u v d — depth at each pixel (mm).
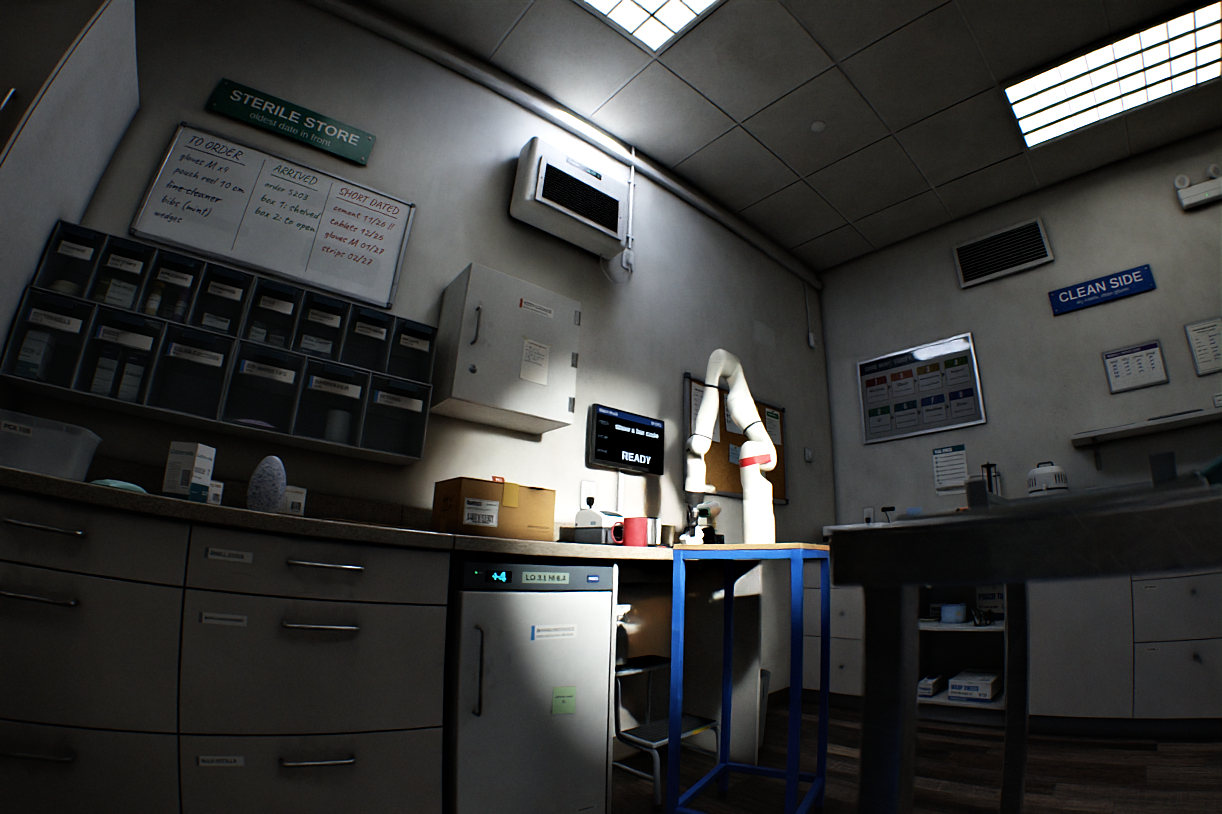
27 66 604
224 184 1360
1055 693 1758
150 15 1183
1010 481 2635
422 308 1801
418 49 1921
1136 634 1570
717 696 2055
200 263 1178
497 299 1735
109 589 721
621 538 1799
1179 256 2028
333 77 1665
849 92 2265
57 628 634
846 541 376
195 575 843
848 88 2241
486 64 2182
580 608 1444
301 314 1364
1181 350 1993
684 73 2250
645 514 2325
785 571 2961
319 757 913
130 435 1109
